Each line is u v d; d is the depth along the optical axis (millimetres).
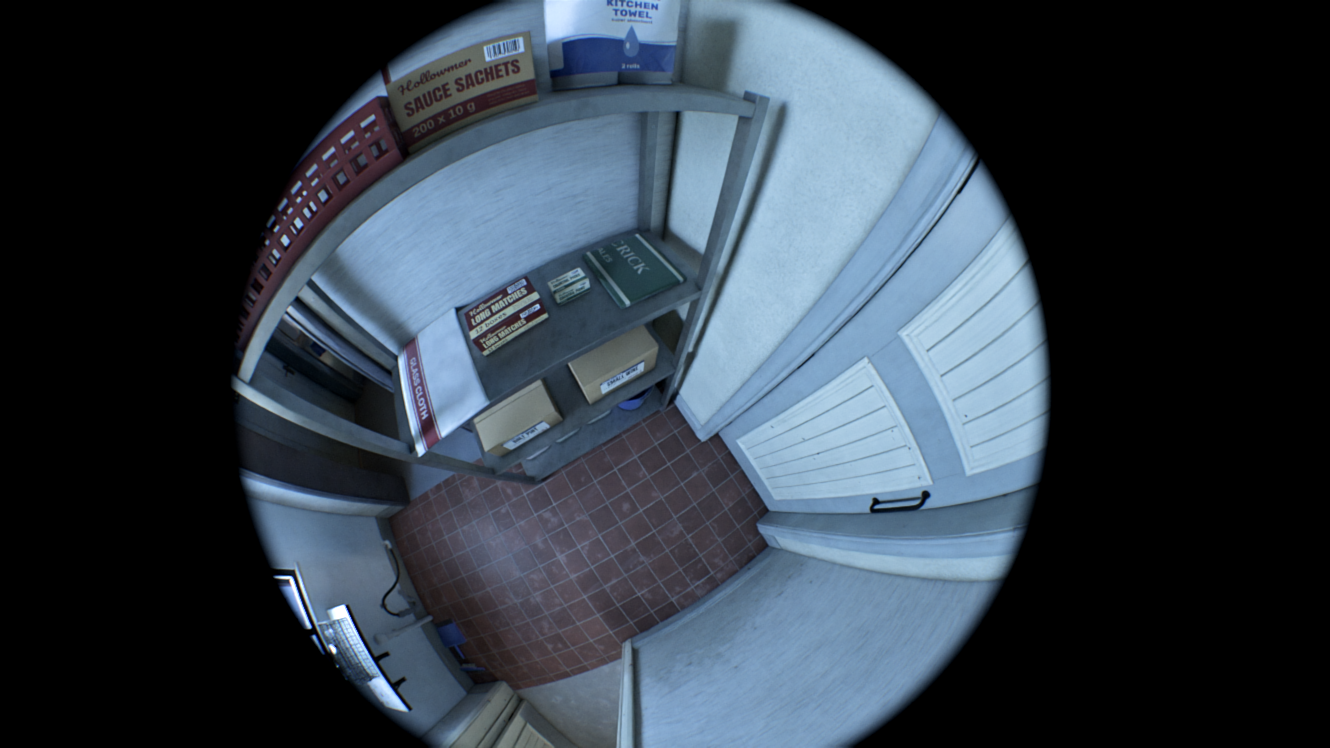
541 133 396
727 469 1666
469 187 413
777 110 285
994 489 190
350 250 295
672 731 381
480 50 73
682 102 214
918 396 423
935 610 216
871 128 167
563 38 127
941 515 361
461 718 444
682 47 271
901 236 248
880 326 470
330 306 310
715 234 537
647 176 611
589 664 1120
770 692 400
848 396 665
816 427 863
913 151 131
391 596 908
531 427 955
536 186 520
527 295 596
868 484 687
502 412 942
